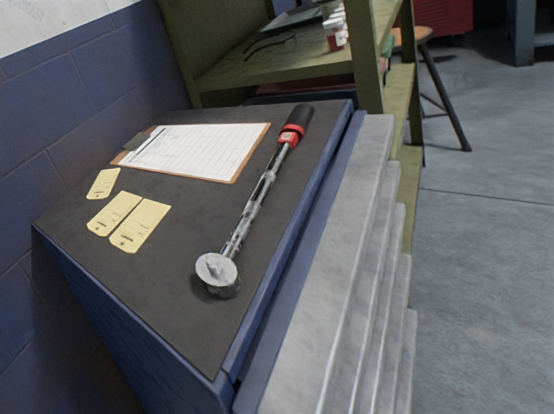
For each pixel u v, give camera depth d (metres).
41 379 0.605
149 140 0.706
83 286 0.463
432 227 0.945
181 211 0.417
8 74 0.576
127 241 0.409
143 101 0.817
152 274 0.338
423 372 0.671
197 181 0.467
